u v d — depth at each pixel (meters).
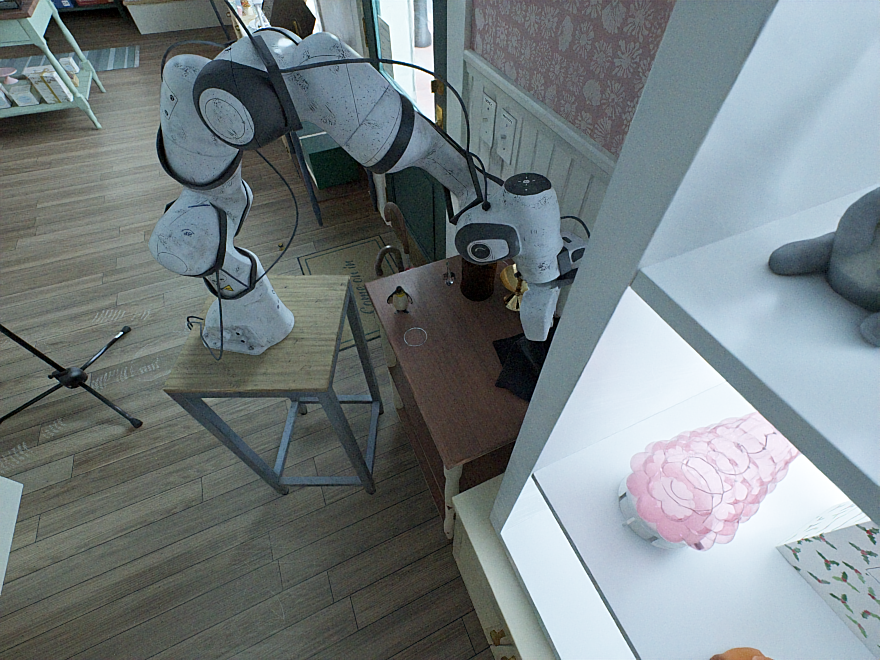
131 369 1.984
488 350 1.000
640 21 0.608
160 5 4.748
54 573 1.462
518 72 0.909
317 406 1.857
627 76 0.657
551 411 0.413
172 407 1.857
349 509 1.583
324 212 2.761
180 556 1.489
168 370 1.980
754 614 0.443
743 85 0.165
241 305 0.911
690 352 0.423
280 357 0.994
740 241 0.257
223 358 0.993
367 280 2.350
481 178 0.717
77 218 2.711
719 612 0.443
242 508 1.588
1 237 2.588
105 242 2.563
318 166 2.485
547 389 0.404
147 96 3.847
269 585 1.431
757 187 0.229
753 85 0.167
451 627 1.357
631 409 0.503
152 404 1.867
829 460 0.179
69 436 1.774
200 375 0.963
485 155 1.165
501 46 0.937
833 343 0.208
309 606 1.393
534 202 0.607
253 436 1.769
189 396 0.970
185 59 0.560
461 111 1.176
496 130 1.067
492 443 0.852
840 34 0.167
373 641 1.335
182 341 2.088
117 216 2.726
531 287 0.769
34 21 3.006
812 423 0.181
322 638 1.340
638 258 0.236
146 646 1.334
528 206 0.611
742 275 0.238
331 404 1.002
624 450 0.553
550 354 0.374
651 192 0.213
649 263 0.243
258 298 0.921
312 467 1.685
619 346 0.325
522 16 0.840
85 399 1.884
